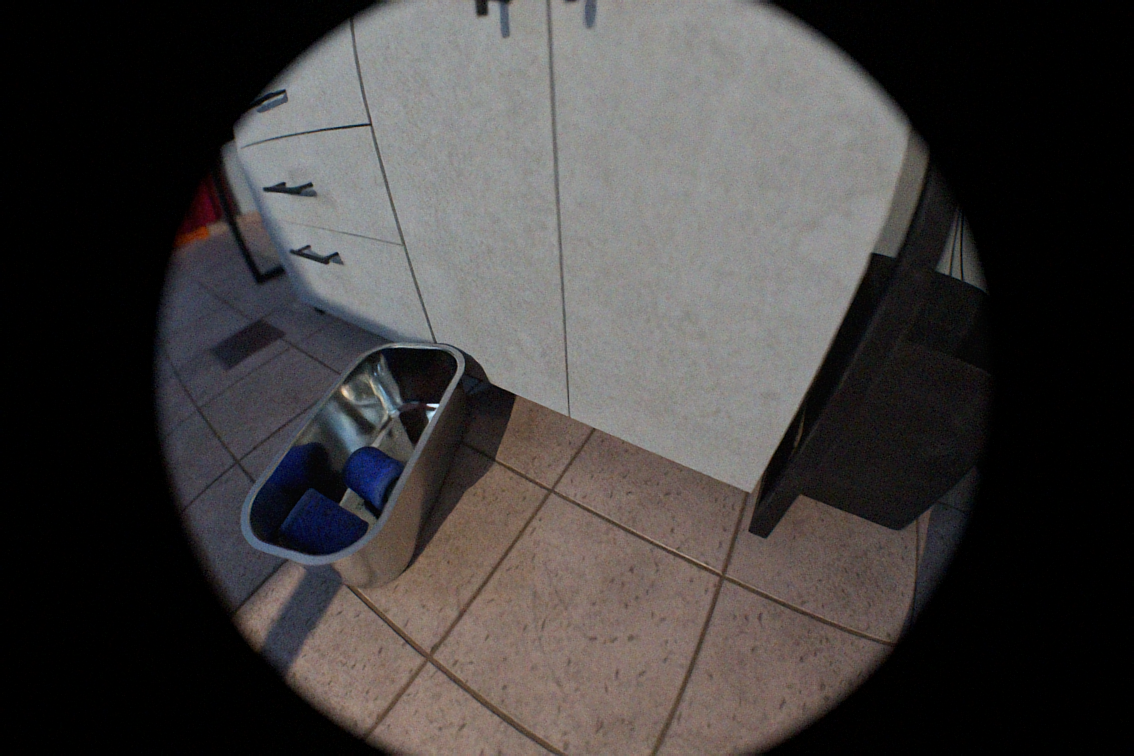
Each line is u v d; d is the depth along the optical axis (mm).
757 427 449
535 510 605
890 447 455
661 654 439
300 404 805
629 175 350
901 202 637
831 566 507
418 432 735
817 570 505
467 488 637
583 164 367
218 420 768
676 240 365
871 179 249
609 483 637
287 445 520
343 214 643
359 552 423
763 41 231
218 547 534
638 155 334
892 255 702
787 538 547
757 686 400
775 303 350
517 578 520
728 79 261
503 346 624
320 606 481
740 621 463
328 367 909
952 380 359
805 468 430
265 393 837
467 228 504
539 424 744
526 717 389
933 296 531
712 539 555
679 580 511
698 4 235
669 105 295
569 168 377
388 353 709
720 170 306
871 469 492
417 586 510
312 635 448
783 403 409
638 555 542
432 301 655
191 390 853
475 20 322
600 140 343
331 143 543
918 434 421
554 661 438
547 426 740
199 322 1134
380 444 713
